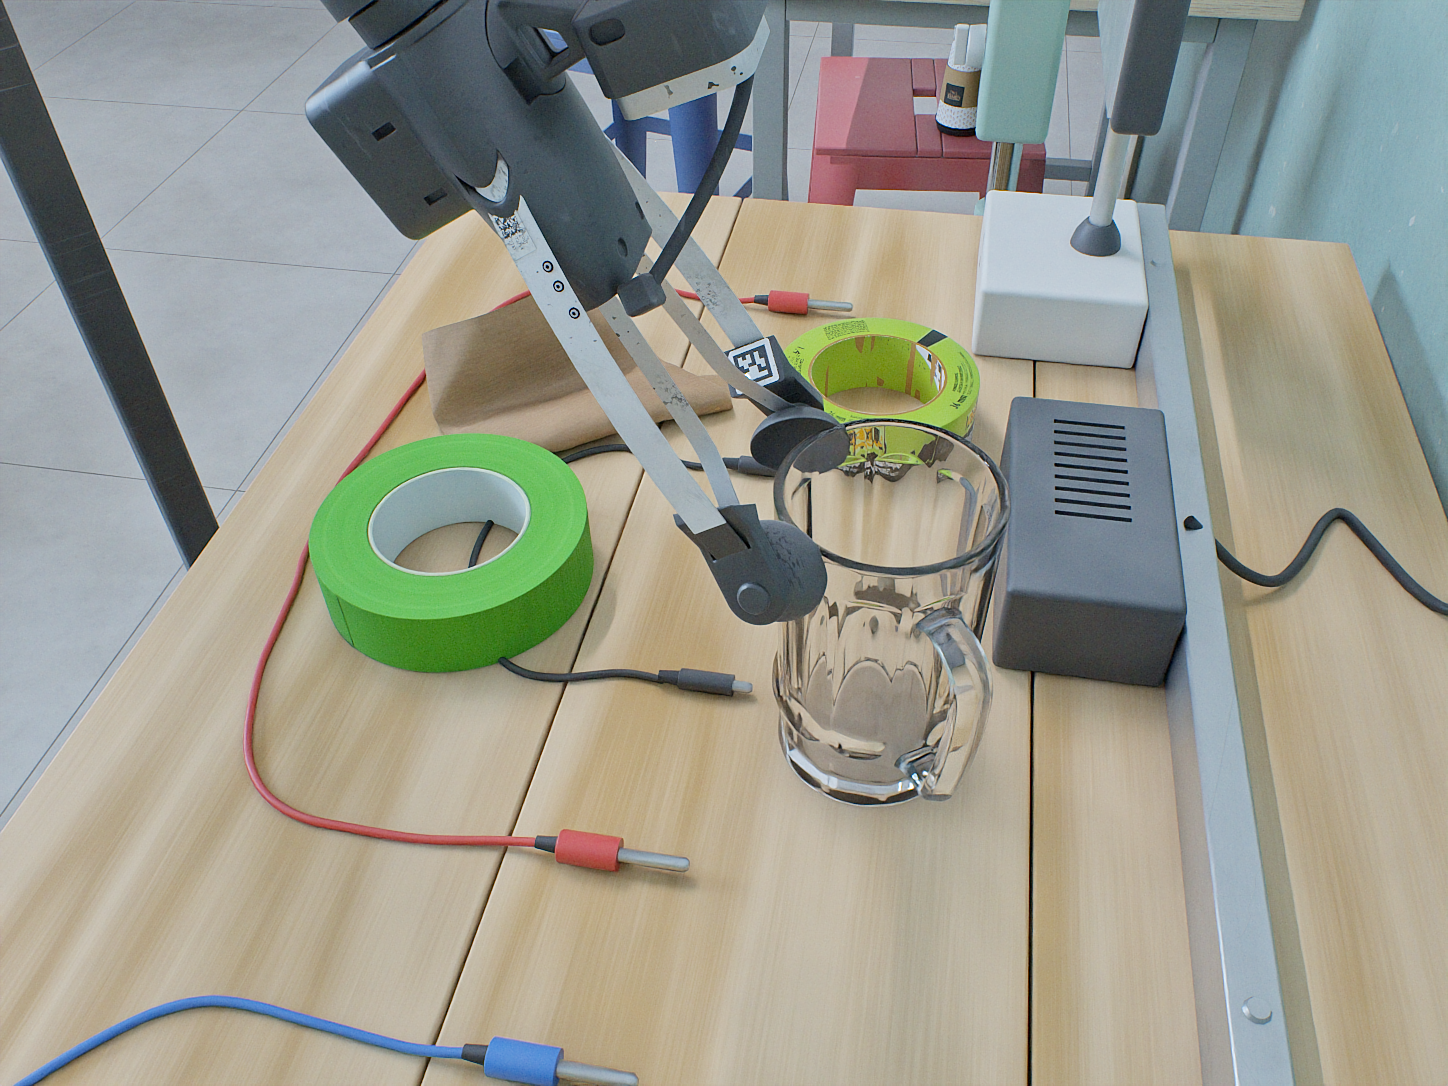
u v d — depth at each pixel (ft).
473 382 2.370
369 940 1.602
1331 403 2.407
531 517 2.012
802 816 1.731
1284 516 2.170
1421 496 2.203
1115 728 1.835
